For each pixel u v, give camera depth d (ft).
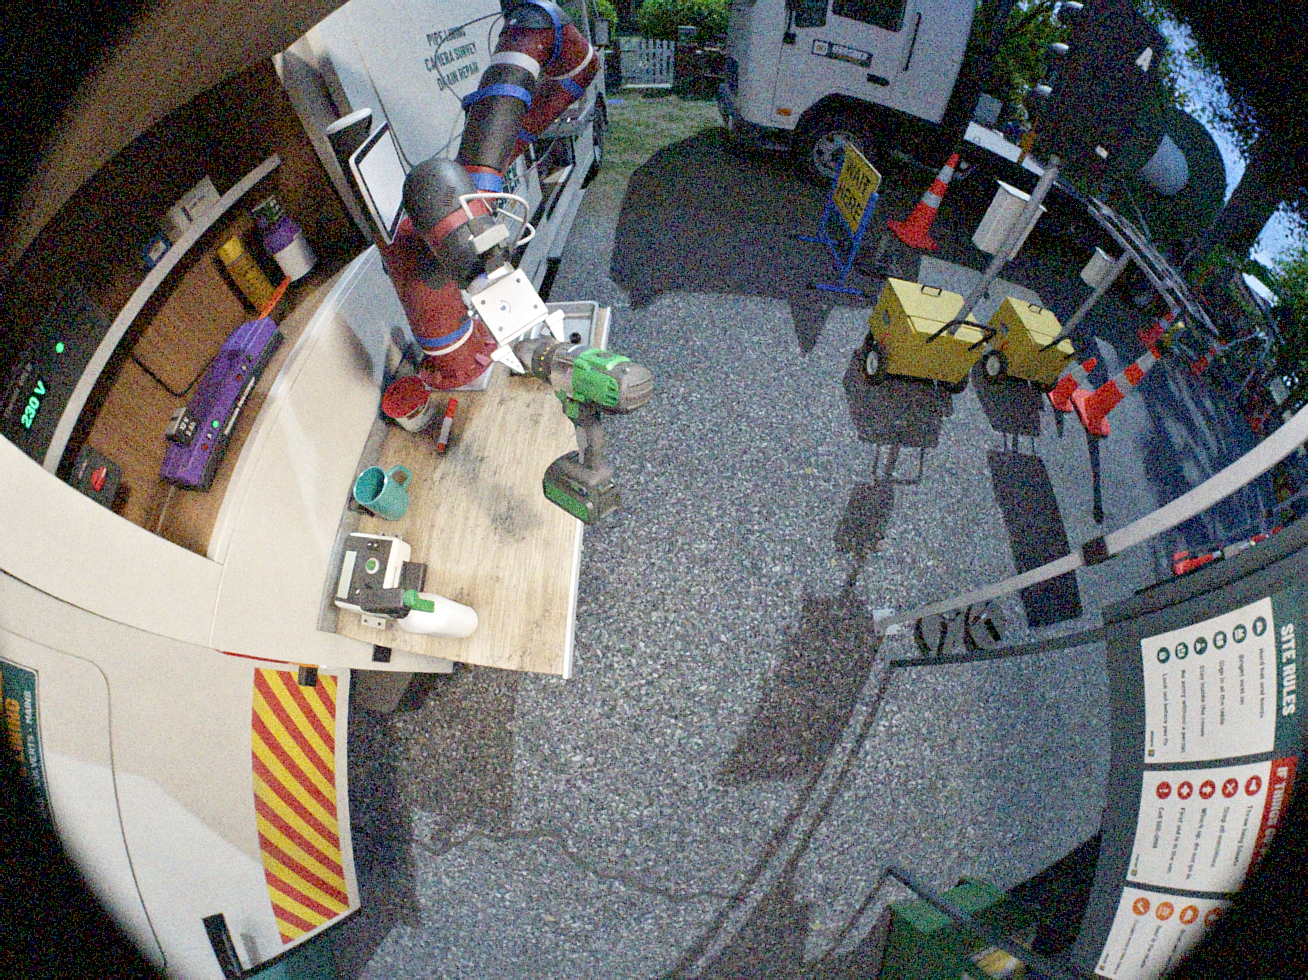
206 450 1.259
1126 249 3.233
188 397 1.530
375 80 1.445
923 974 1.628
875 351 6.228
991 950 1.348
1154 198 6.810
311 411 1.861
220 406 1.342
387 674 2.952
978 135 8.323
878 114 9.118
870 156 8.992
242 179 1.183
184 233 1.004
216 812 0.892
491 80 1.284
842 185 6.828
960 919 1.704
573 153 6.803
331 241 2.158
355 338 2.191
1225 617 0.684
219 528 1.221
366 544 2.049
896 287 5.701
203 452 1.244
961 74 6.004
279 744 1.703
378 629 2.021
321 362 1.898
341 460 2.173
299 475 1.788
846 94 7.220
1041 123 2.134
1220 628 0.703
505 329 1.463
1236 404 9.178
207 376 1.411
